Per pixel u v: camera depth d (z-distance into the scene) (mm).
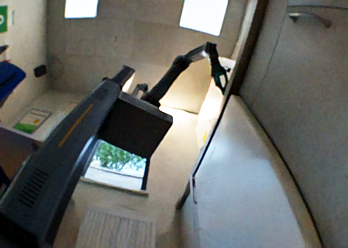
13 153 712
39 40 1747
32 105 1907
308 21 244
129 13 1824
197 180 844
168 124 752
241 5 1702
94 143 586
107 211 1001
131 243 848
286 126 331
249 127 445
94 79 2380
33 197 219
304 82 279
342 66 169
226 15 1810
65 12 1684
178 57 1061
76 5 1651
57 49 2039
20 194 203
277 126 366
